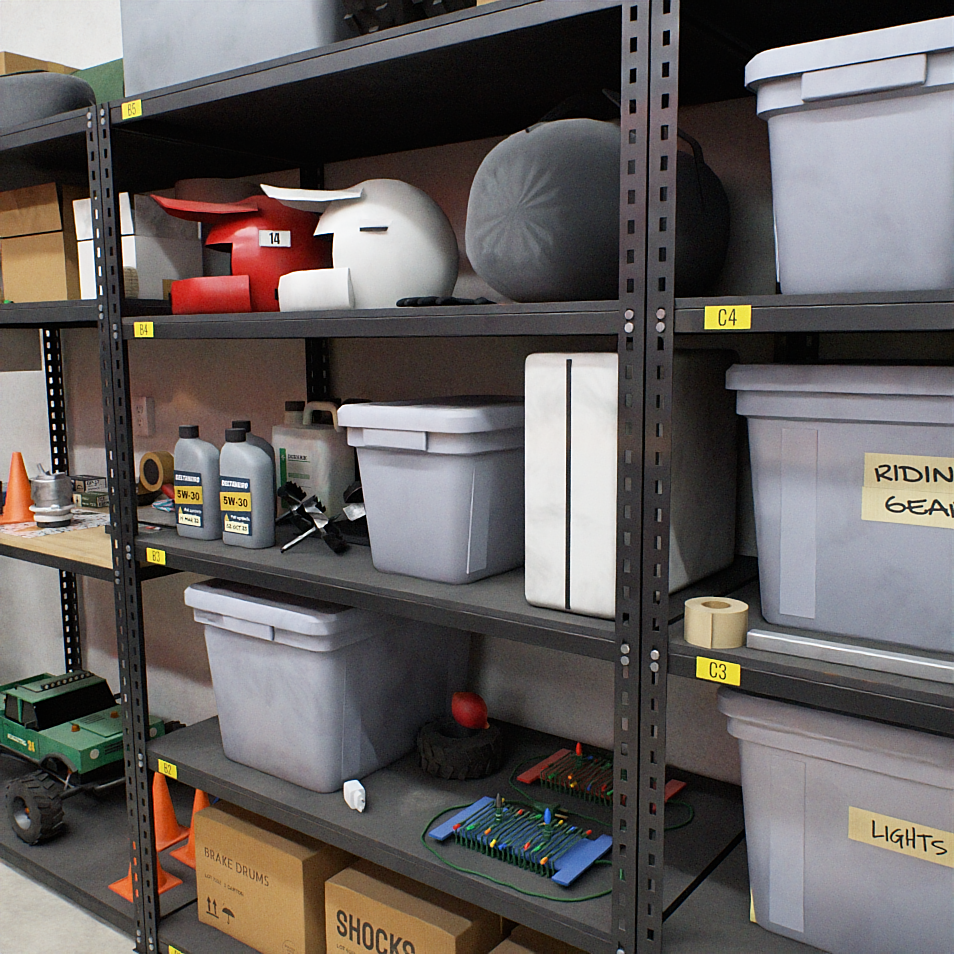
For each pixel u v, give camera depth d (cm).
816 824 137.1
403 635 200.1
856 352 172.7
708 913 150.1
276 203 199.3
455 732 207.1
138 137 221.7
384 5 164.5
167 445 294.8
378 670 195.4
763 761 140.0
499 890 157.0
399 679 201.3
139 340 297.1
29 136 212.2
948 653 127.4
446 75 171.8
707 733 198.6
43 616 349.7
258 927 210.0
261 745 198.3
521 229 143.3
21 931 231.4
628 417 133.0
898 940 133.2
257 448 196.7
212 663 202.9
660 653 134.2
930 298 109.2
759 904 145.2
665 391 129.3
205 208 194.2
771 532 138.2
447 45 144.2
